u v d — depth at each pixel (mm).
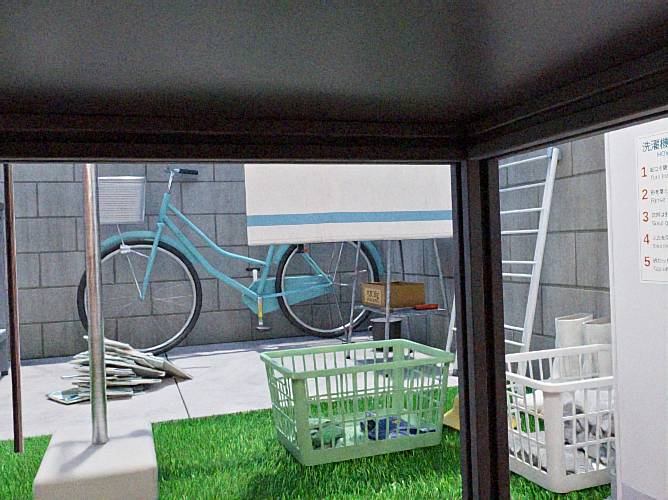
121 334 3669
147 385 2719
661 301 1113
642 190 1144
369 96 609
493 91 608
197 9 372
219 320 3849
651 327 1136
